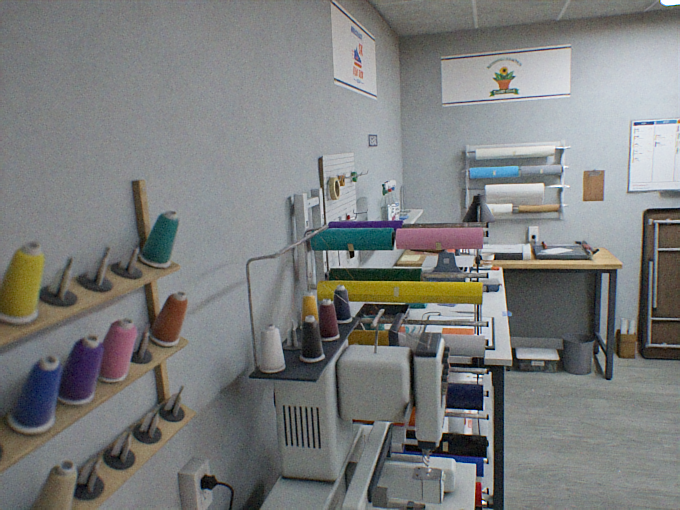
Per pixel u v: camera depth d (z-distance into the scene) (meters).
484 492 2.153
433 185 4.879
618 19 4.288
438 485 1.560
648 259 4.514
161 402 1.271
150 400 1.245
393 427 1.773
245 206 1.734
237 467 1.676
